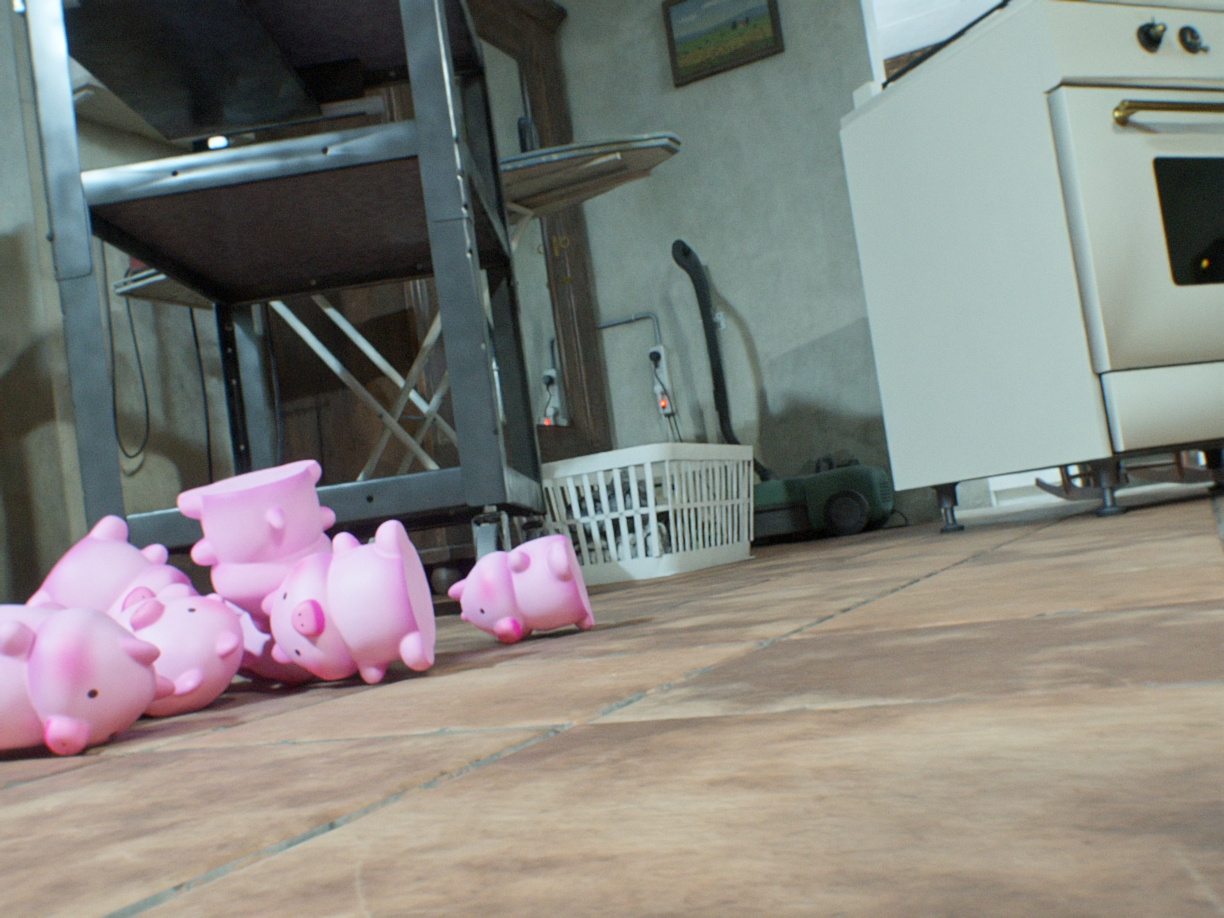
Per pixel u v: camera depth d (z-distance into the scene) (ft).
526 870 0.855
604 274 13.909
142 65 6.226
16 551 9.467
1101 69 6.532
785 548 9.974
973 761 1.000
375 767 1.416
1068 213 6.458
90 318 5.214
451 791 1.193
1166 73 6.683
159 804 1.369
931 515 12.219
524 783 1.181
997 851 0.740
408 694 2.222
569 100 14.089
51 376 9.245
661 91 13.540
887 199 7.831
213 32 5.978
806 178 12.774
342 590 2.466
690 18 13.282
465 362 5.137
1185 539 3.543
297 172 5.217
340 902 0.840
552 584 3.112
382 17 6.781
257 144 5.230
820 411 12.741
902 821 0.842
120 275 9.986
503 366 7.336
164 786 1.502
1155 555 3.071
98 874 1.037
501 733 1.549
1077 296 6.461
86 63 6.114
